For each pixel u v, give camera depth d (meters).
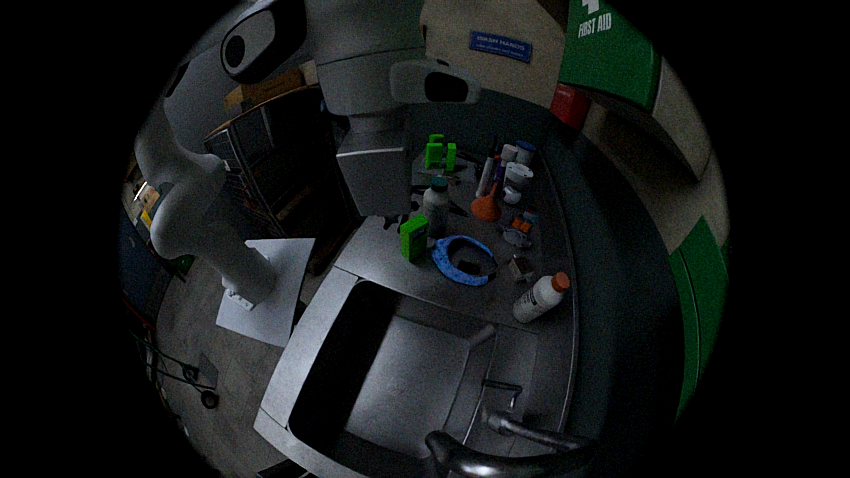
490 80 0.543
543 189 0.566
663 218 0.101
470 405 0.292
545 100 0.513
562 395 0.182
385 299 0.474
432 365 0.469
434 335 0.522
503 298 0.401
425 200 0.417
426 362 0.473
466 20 0.345
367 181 0.157
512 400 0.241
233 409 0.539
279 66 0.067
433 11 0.334
